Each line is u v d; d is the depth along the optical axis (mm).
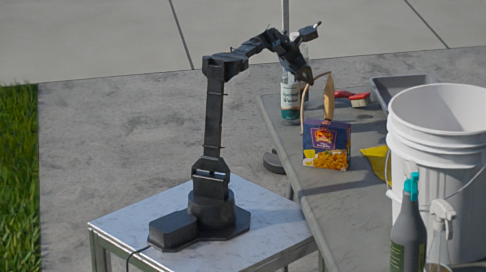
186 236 3220
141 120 5725
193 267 3116
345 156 3447
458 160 2853
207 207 3243
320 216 3227
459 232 2938
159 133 5584
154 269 3164
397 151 2939
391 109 2951
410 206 2809
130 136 5563
